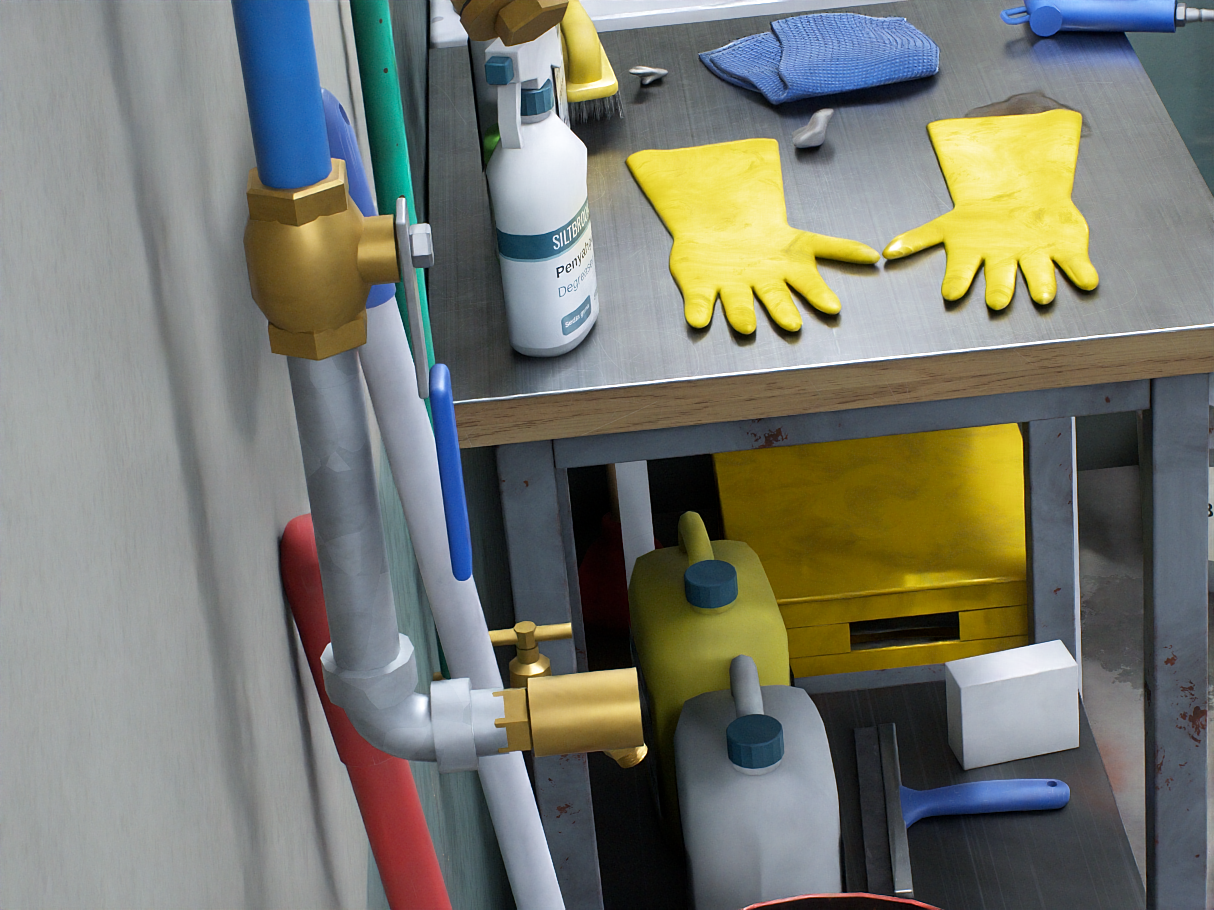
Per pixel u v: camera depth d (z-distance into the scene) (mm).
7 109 664
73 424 706
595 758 2885
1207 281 2172
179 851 802
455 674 1462
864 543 3173
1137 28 2570
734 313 2170
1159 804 2341
